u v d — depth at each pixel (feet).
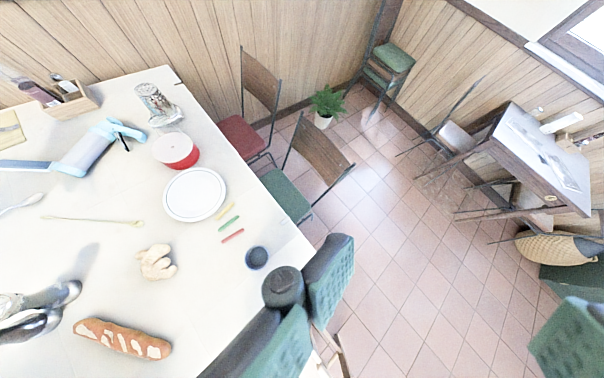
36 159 1.447
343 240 0.211
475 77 4.342
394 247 4.357
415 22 4.610
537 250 4.575
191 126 1.903
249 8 2.458
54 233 1.261
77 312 1.110
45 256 1.194
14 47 1.423
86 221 1.338
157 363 1.091
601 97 3.048
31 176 1.385
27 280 1.120
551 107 3.645
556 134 3.809
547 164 3.095
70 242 1.260
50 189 1.376
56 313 1.060
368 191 4.908
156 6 1.831
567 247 4.113
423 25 4.519
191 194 1.551
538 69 3.489
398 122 6.523
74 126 1.641
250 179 1.776
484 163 5.326
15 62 1.279
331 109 4.539
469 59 4.230
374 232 4.421
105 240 1.313
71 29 1.565
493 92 4.243
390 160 5.586
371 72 4.920
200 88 2.940
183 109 1.979
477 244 4.900
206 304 1.280
